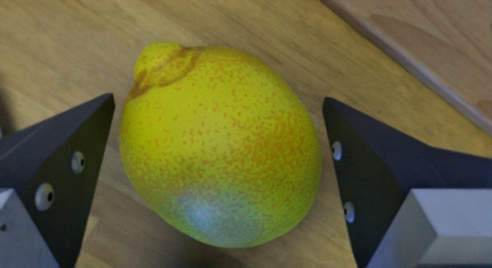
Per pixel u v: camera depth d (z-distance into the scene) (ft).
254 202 0.356
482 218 0.209
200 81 0.341
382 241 0.264
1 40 0.673
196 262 0.740
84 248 0.713
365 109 0.760
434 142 0.782
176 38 0.707
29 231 0.227
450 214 0.210
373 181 0.279
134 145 0.355
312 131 0.405
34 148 0.262
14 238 0.211
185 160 0.334
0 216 0.197
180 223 0.382
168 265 0.734
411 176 0.246
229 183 0.339
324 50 0.742
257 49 0.726
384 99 0.763
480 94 0.730
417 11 0.704
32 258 0.232
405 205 0.232
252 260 0.753
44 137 0.280
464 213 0.211
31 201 0.228
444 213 0.210
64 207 0.276
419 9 0.704
